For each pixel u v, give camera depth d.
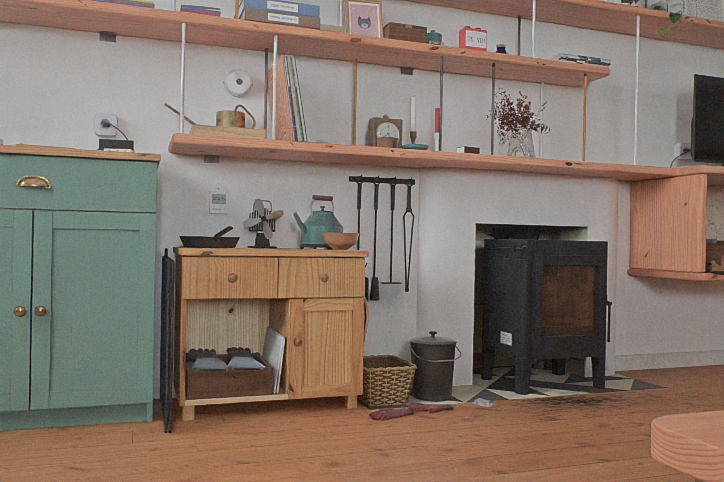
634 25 3.160
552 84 3.148
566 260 2.770
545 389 2.848
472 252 2.913
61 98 2.443
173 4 2.344
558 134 3.179
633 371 3.290
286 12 2.454
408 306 2.920
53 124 2.435
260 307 2.685
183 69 2.343
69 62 2.451
